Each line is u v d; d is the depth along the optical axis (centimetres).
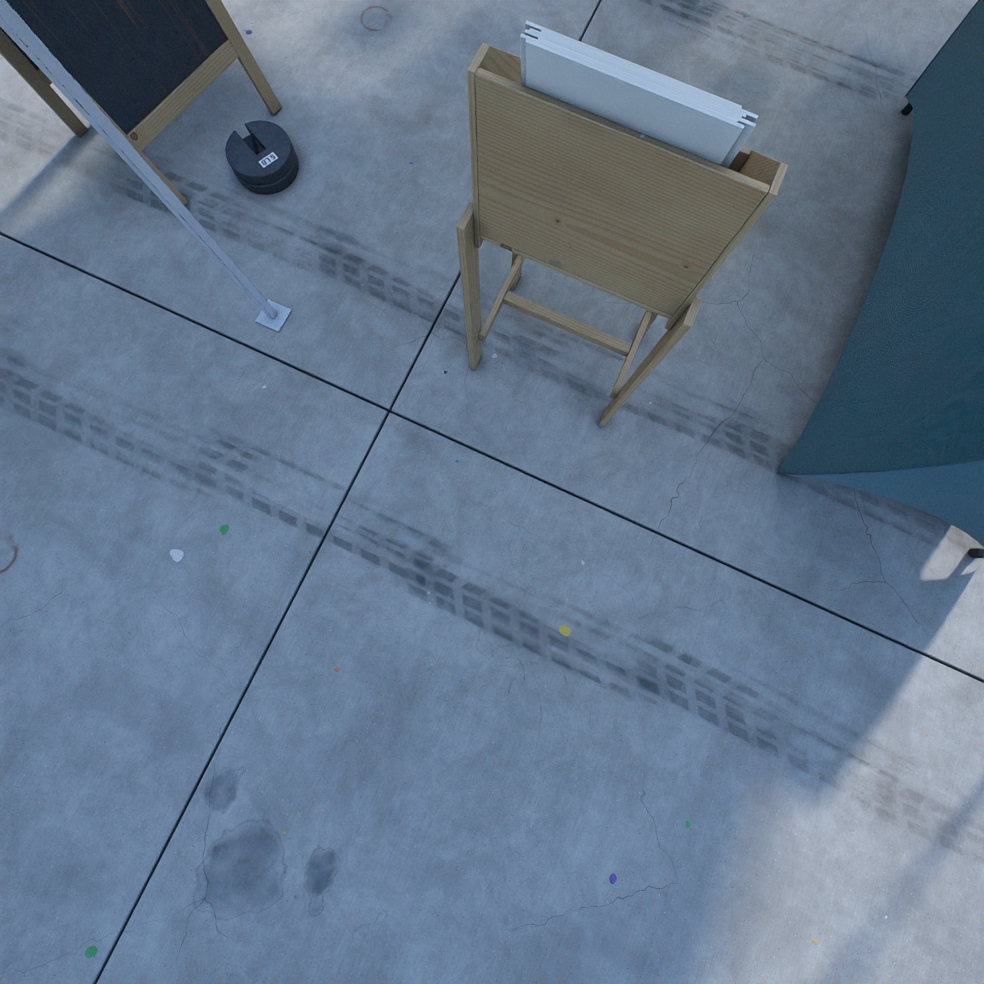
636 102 52.1
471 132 65.2
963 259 95.6
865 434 102.3
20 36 64.9
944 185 114.4
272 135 145.9
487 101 59.7
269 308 137.7
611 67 50.4
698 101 49.8
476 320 116.0
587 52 50.7
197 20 127.8
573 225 73.2
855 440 104.9
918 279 108.1
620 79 50.2
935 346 92.6
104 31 115.1
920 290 105.5
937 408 85.1
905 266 116.1
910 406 92.2
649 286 78.5
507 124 61.5
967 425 77.1
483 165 69.8
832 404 121.8
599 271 80.5
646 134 55.8
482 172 71.2
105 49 116.9
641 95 50.9
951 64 137.4
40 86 134.7
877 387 105.5
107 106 122.7
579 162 62.1
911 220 122.9
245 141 149.4
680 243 67.3
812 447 122.0
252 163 144.0
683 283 74.4
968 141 112.2
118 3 114.5
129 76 122.9
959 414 79.7
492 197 75.2
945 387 85.4
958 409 80.4
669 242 68.0
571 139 59.5
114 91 122.2
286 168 146.0
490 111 60.8
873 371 109.9
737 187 55.8
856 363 119.0
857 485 113.4
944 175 116.3
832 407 121.1
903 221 127.0
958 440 77.6
